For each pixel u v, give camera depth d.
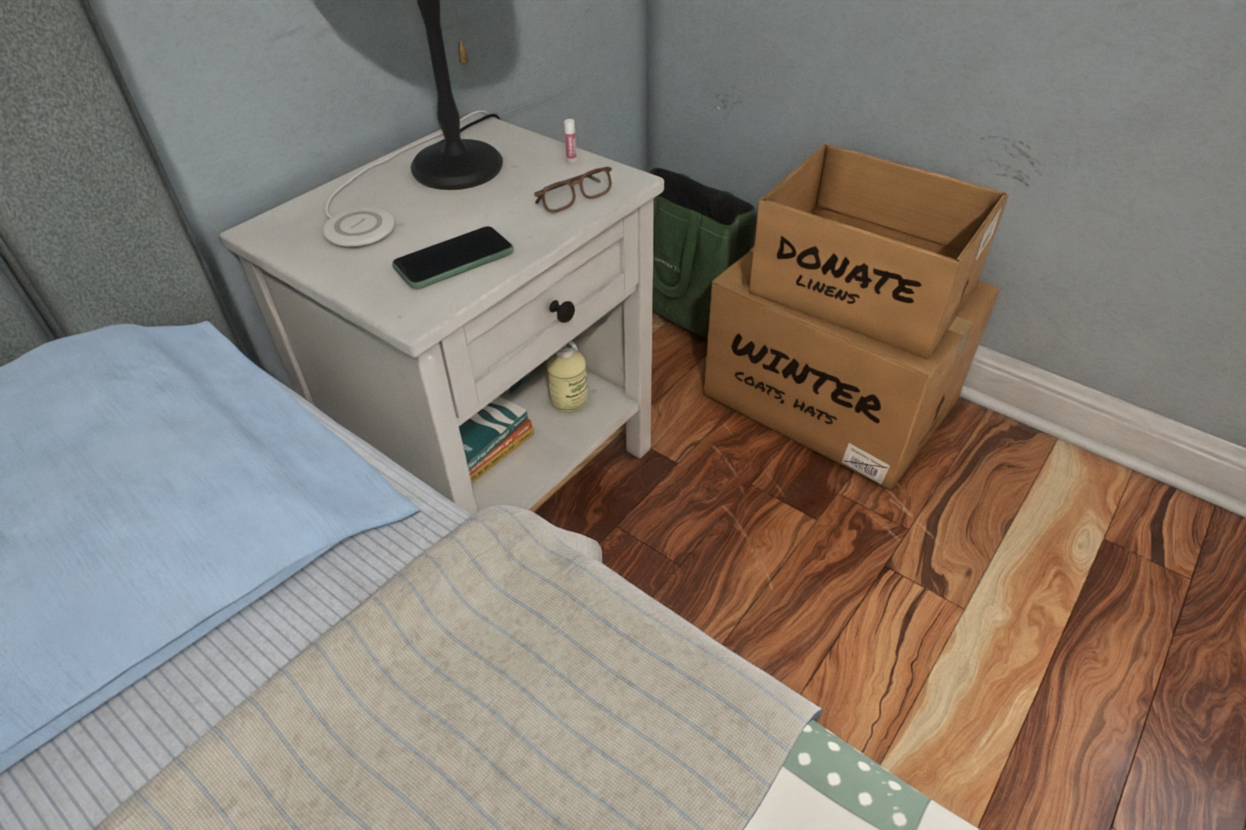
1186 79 1.225
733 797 0.597
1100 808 1.151
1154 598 1.400
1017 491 1.580
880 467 1.564
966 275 1.375
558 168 1.269
